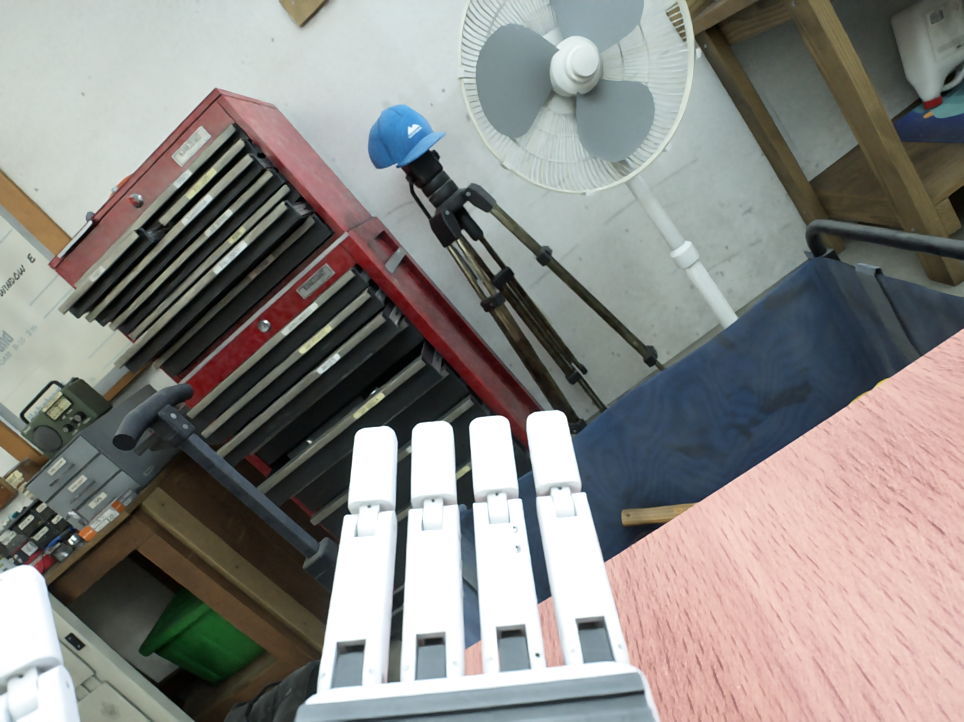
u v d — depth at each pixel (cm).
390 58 166.7
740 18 145.2
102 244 138.4
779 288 88.4
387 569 15.2
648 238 187.5
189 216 127.7
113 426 170.7
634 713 10.6
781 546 29.3
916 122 161.2
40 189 176.2
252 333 144.8
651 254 189.4
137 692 163.7
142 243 127.7
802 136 177.4
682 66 169.6
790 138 177.6
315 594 191.6
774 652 25.3
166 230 137.0
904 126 164.4
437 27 164.2
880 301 76.8
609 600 13.9
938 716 19.5
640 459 97.4
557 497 16.8
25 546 190.5
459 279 190.5
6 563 163.0
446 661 13.2
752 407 95.3
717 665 26.7
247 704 148.5
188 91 168.0
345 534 16.0
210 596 164.8
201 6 160.3
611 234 186.7
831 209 172.2
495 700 11.0
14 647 12.7
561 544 15.2
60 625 158.3
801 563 27.8
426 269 189.0
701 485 98.9
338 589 14.6
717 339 90.8
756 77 171.1
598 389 206.0
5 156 172.4
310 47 165.0
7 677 12.3
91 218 136.1
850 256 175.5
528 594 14.1
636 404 94.2
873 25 166.7
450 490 17.1
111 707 164.5
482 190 151.0
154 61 164.8
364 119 172.3
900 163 124.8
